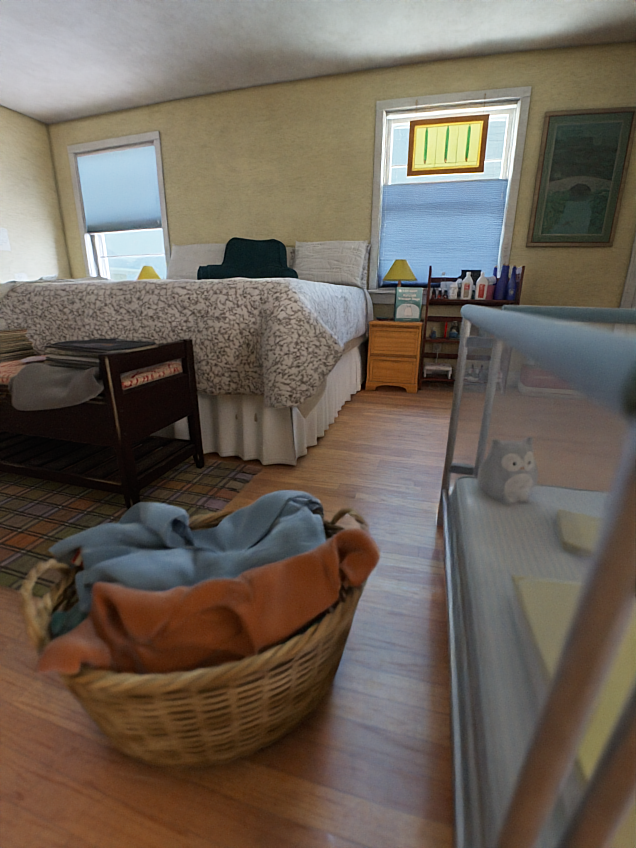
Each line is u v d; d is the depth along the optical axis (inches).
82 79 114.35
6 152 131.78
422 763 24.08
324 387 63.00
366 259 125.75
